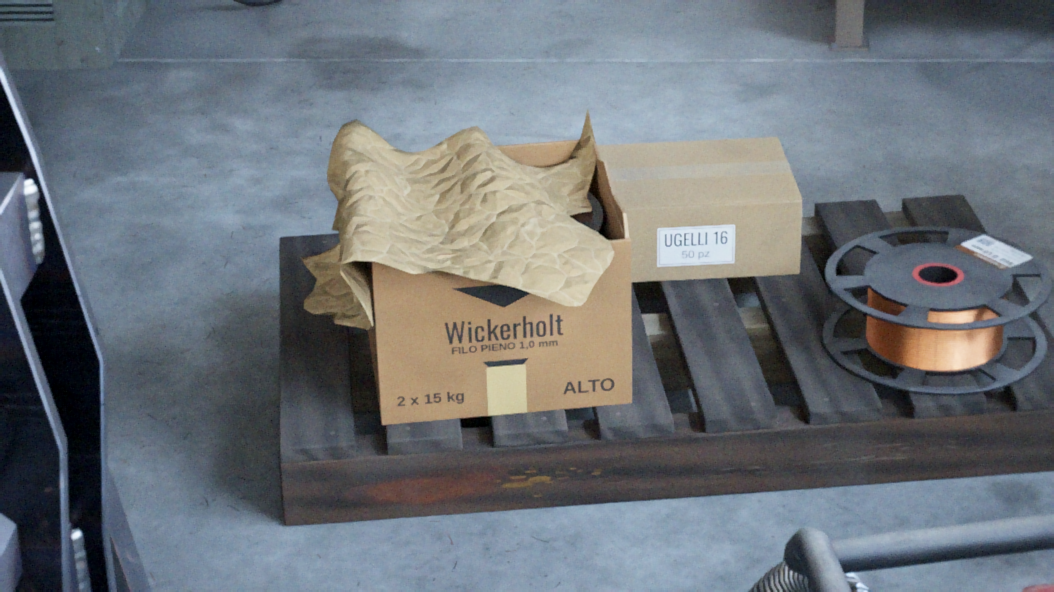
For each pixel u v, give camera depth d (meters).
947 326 2.923
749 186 3.268
